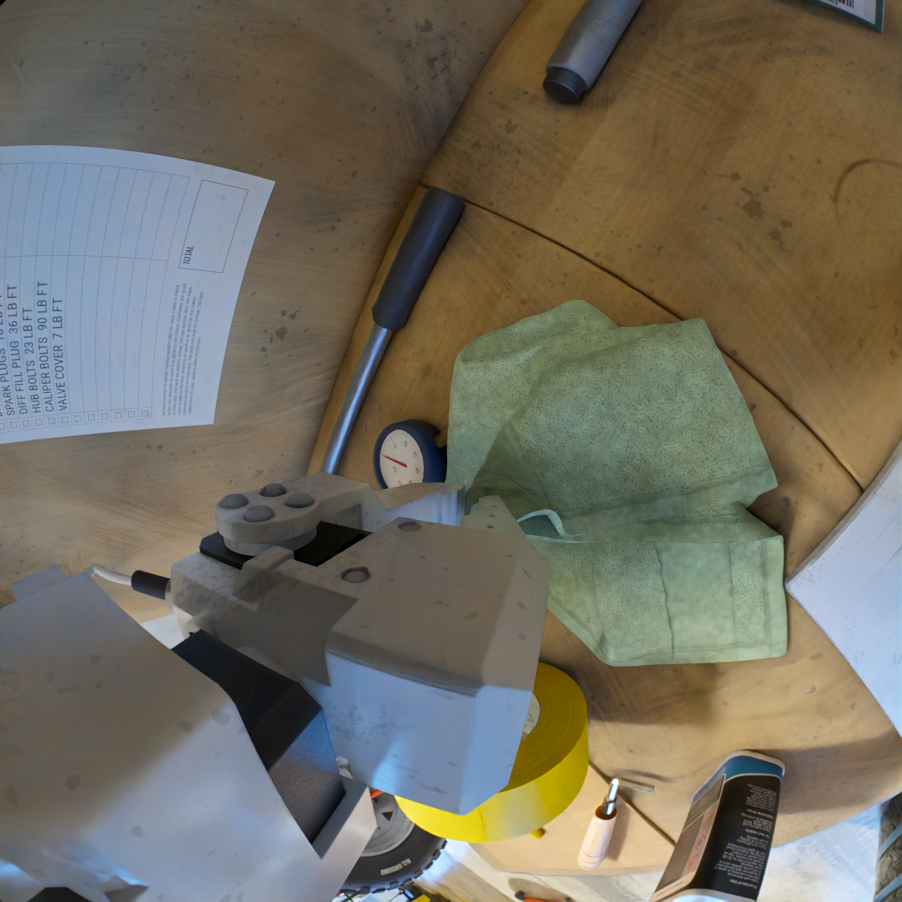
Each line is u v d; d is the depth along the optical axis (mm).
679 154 135
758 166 109
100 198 118
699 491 142
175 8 58
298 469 421
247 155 165
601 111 155
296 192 206
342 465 376
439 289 260
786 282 118
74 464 208
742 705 144
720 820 99
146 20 53
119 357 195
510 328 193
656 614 175
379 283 304
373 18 128
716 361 136
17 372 133
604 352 162
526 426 181
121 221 138
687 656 167
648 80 129
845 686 101
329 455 358
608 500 171
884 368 90
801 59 61
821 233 98
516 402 204
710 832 96
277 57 123
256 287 241
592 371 164
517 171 201
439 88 197
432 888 2740
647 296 170
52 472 193
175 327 215
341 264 275
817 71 58
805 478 125
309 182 206
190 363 243
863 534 98
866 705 88
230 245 203
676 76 117
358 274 293
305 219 227
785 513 133
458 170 232
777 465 134
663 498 154
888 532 88
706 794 136
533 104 181
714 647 156
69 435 192
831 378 111
